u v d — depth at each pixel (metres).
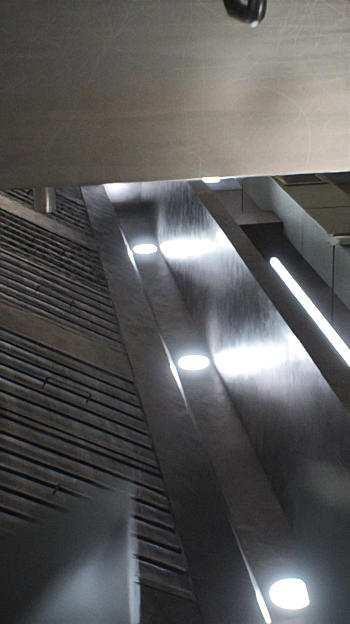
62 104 1.425
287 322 2.544
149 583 1.890
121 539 0.067
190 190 3.844
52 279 3.305
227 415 3.057
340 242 4.547
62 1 1.381
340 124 1.524
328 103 1.509
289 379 2.517
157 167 1.483
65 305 3.126
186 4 1.419
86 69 1.417
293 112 1.502
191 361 3.421
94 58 1.415
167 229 4.378
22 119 1.419
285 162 1.523
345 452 2.106
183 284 3.984
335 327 4.688
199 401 3.146
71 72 1.414
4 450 2.094
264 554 2.392
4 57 1.388
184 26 1.428
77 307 3.189
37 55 1.397
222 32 1.442
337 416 2.157
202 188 3.796
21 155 1.435
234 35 1.448
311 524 0.080
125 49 1.420
